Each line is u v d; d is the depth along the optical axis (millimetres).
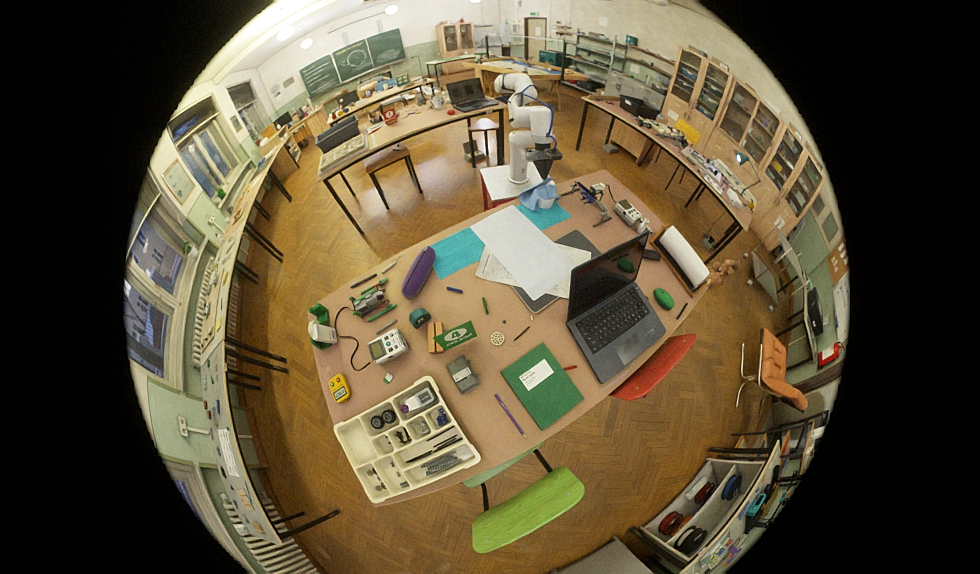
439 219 1839
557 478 514
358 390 627
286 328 1516
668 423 1058
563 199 900
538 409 576
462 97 1420
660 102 2051
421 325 707
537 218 857
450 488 1031
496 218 863
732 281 1426
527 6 2290
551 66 2400
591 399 581
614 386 589
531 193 903
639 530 718
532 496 492
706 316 1327
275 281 1749
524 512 435
